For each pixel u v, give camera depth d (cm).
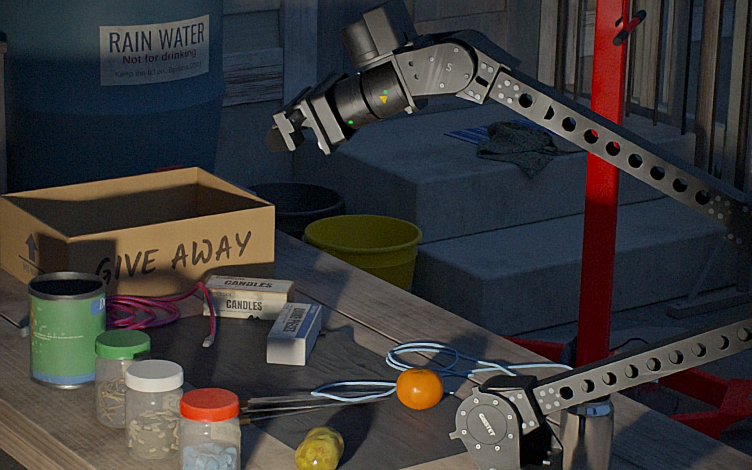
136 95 491.1
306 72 594.6
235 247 329.9
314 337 305.7
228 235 328.7
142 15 485.9
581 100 641.2
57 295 284.0
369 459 267.0
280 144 232.8
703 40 624.7
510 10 638.9
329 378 293.6
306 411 281.0
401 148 582.6
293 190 582.0
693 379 498.9
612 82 466.8
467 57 224.5
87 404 282.7
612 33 463.7
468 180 561.1
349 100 232.3
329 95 233.7
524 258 548.8
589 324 484.2
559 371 298.4
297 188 581.7
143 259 321.3
